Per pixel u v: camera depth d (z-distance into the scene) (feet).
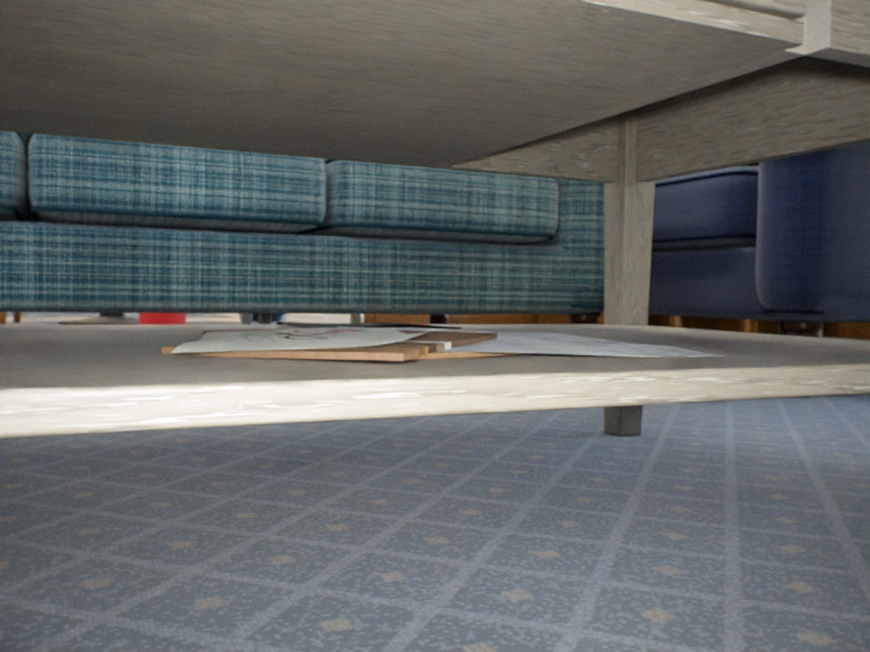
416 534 1.978
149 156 4.260
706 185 5.280
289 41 1.534
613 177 3.351
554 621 1.468
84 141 4.134
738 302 5.164
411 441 3.201
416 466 2.746
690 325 12.683
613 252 3.405
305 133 2.436
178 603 1.520
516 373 1.272
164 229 4.435
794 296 4.701
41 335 2.015
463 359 1.518
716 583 1.676
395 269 4.980
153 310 4.434
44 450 2.903
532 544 1.915
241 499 2.277
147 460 2.766
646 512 2.215
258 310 4.669
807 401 4.655
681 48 1.535
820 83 2.511
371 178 4.778
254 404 1.089
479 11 1.352
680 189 5.504
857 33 1.540
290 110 2.126
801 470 2.789
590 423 3.725
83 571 1.682
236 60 1.668
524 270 5.363
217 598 1.548
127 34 1.508
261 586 1.615
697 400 1.407
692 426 3.690
